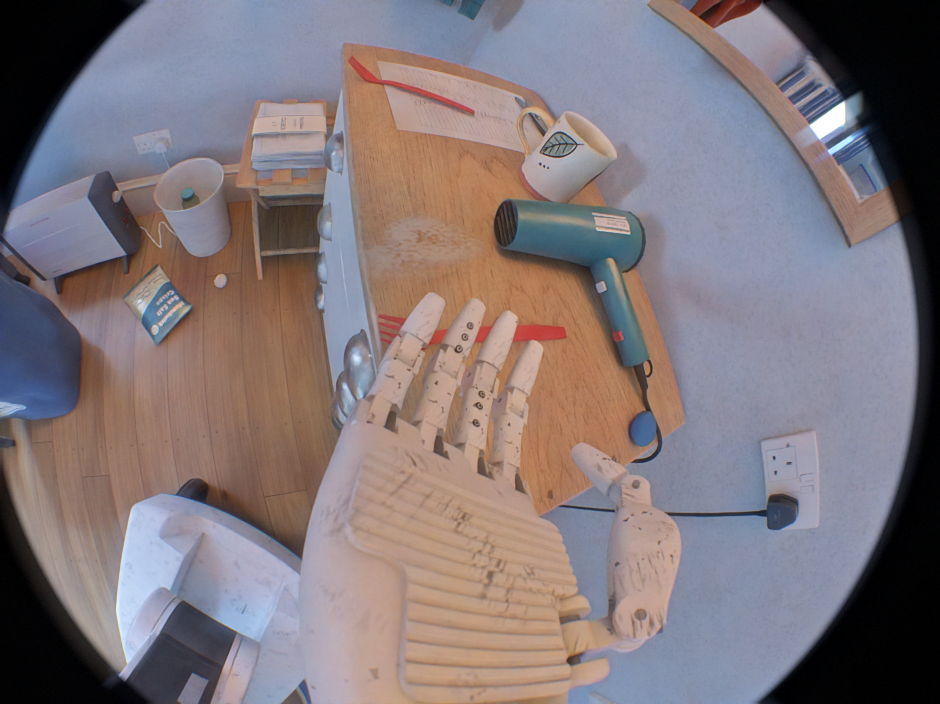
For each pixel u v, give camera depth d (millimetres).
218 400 836
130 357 720
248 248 1007
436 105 366
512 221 291
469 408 134
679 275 396
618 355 352
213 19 352
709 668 274
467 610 50
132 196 718
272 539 610
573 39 426
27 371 325
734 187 285
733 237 306
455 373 140
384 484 67
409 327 132
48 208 356
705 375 376
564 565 77
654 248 427
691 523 390
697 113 292
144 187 724
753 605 248
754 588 258
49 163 344
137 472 639
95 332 662
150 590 337
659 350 400
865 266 143
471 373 149
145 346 756
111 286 723
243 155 588
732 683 213
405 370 123
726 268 326
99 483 551
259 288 991
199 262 911
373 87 332
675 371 424
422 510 67
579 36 411
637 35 311
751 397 310
